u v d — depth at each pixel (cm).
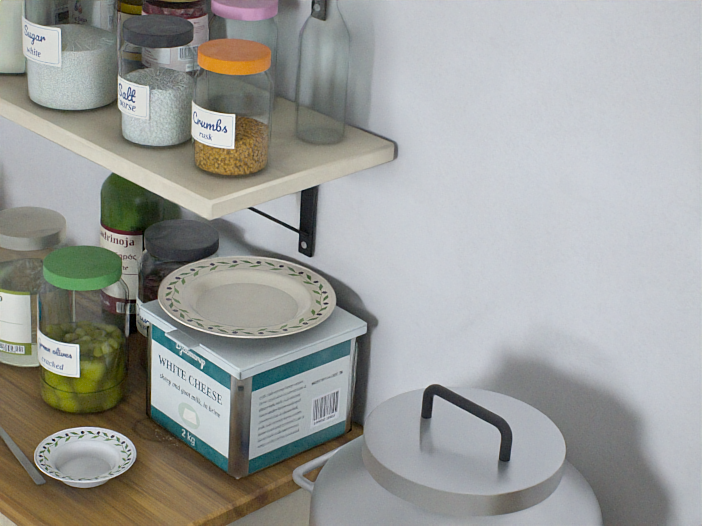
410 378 170.2
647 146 140.0
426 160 159.7
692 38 133.7
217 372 162.2
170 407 170.7
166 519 158.2
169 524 157.5
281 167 153.6
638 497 151.7
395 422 139.5
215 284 173.4
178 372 167.7
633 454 150.7
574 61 143.2
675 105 136.7
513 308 156.7
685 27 133.9
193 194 146.7
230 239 185.9
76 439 166.8
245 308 169.3
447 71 154.5
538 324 154.9
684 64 135.0
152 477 164.8
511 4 146.6
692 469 146.1
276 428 165.8
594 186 145.4
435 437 137.6
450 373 165.6
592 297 149.1
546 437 138.8
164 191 149.5
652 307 144.4
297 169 153.4
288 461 169.2
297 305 170.5
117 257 173.2
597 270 147.8
